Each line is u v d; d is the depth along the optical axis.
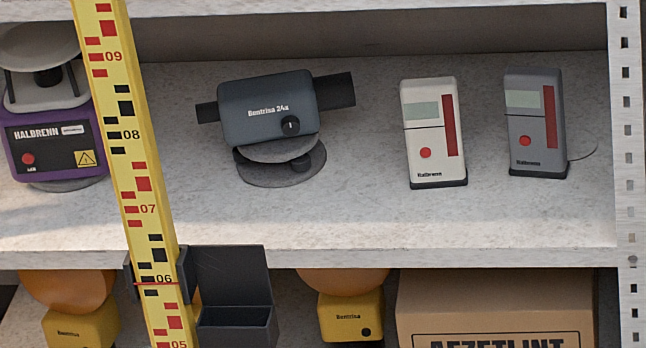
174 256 2.010
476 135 2.395
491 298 2.342
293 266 2.255
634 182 2.093
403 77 2.540
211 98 2.560
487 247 2.190
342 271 2.495
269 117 2.316
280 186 2.348
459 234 2.218
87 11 1.833
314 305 2.727
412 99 2.226
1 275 2.979
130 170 1.944
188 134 2.489
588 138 2.355
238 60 2.646
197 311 2.543
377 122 2.452
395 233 2.237
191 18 2.615
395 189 2.316
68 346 2.586
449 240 2.211
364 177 2.347
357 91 2.525
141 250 2.008
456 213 2.255
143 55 2.667
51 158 2.370
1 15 2.094
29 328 2.771
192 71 2.630
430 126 2.249
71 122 2.336
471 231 2.220
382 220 2.263
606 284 2.679
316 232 2.260
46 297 2.564
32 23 2.372
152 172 1.942
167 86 2.604
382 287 2.564
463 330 2.343
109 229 2.324
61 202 2.390
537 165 2.284
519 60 2.538
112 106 1.898
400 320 2.346
